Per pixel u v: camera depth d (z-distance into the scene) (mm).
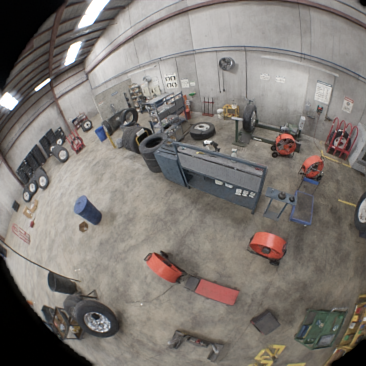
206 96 6165
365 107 2579
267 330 1099
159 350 955
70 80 7297
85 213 2644
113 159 5142
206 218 3151
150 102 3670
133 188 3945
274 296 1784
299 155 4247
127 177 4299
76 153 6224
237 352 970
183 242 2791
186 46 4505
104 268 2236
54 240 2458
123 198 3710
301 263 2124
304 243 2406
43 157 6869
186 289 2080
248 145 4784
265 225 2871
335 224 2483
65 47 2685
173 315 1663
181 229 3005
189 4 2719
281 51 3237
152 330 1338
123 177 4320
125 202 3606
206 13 2986
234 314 1651
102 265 2282
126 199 3678
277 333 1157
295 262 2175
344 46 1674
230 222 3028
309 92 3787
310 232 2539
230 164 2429
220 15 2932
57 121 7897
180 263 2469
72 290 1365
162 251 2554
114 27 4034
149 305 1775
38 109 4900
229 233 2855
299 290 1731
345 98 2998
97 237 2814
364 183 3015
